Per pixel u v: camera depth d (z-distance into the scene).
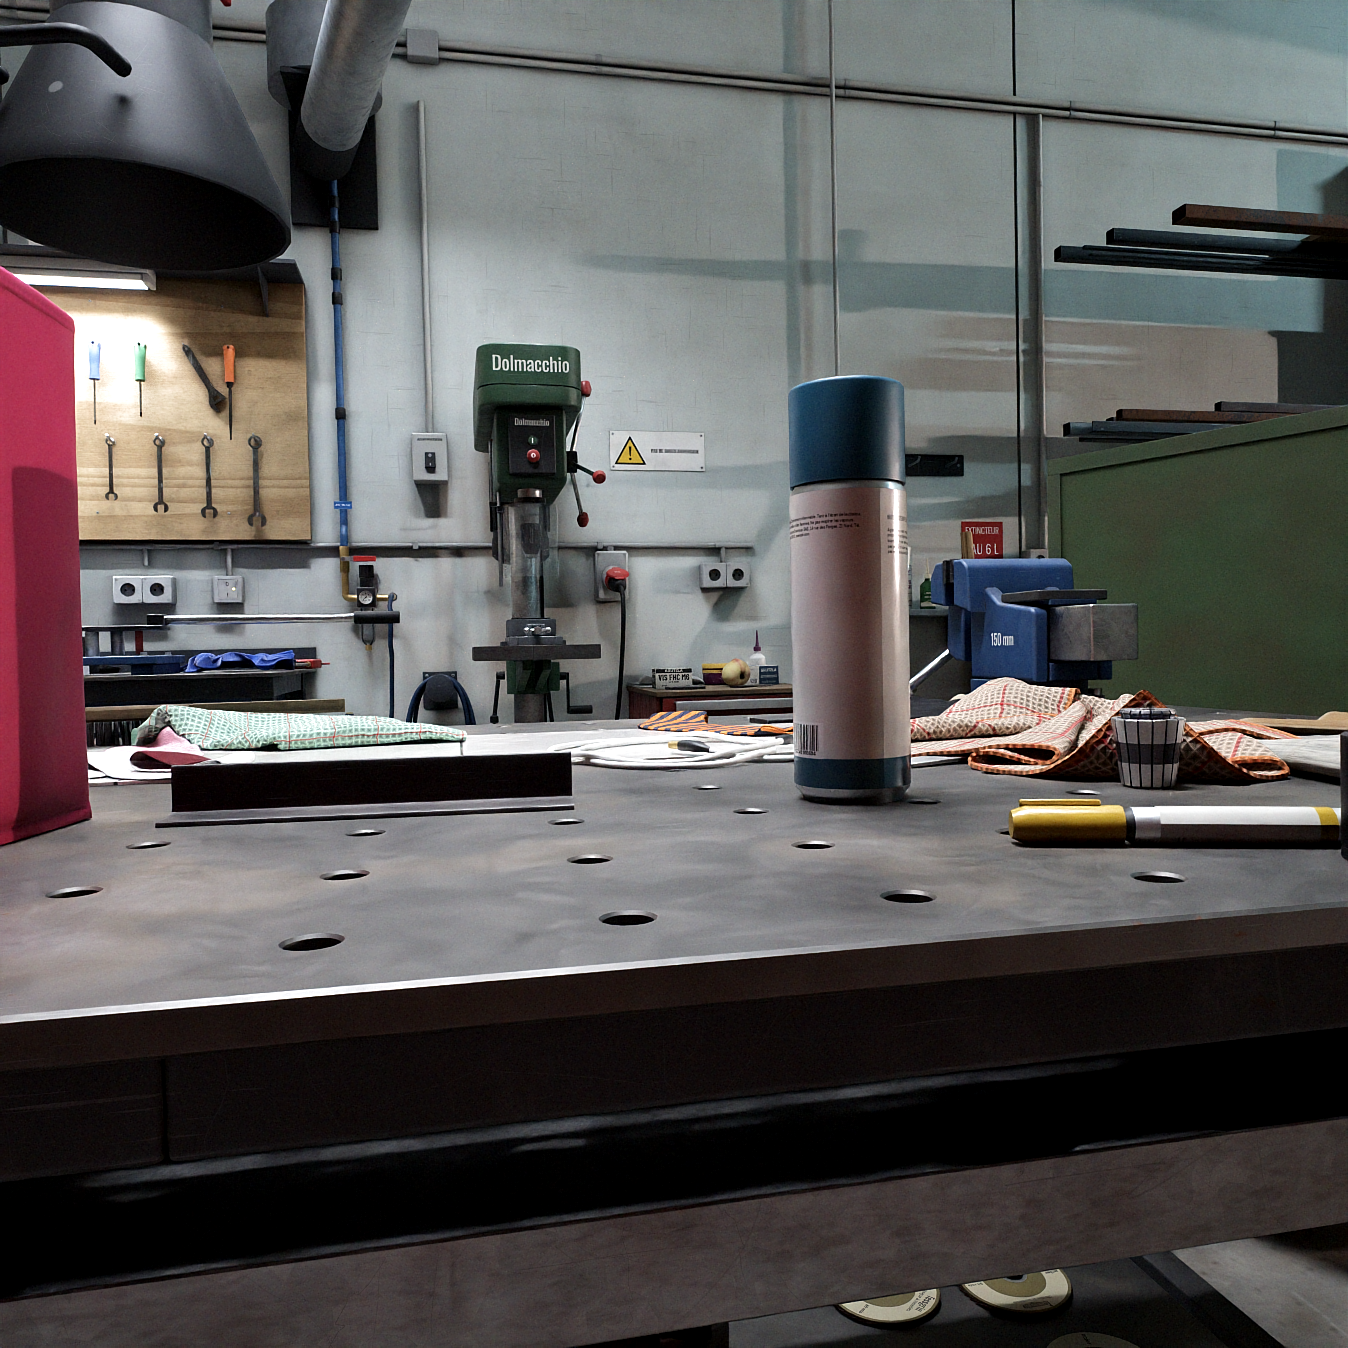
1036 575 1.327
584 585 3.216
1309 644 1.482
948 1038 0.394
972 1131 0.618
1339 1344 1.378
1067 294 3.539
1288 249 3.289
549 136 3.165
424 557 3.114
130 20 1.017
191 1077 0.338
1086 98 3.539
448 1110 0.356
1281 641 1.513
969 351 3.468
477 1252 0.428
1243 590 1.555
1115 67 3.559
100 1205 0.556
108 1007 0.269
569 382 2.494
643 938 0.322
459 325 3.121
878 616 0.573
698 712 1.166
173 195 1.212
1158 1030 0.413
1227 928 0.338
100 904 0.382
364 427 3.070
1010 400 3.503
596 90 3.192
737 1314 0.452
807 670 0.586
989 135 3.467
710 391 3.287
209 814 0.574
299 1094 0.345
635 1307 0.443
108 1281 0.488
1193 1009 0.416
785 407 3.339
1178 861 0.415
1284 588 1.507
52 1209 0.553
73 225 1.174
